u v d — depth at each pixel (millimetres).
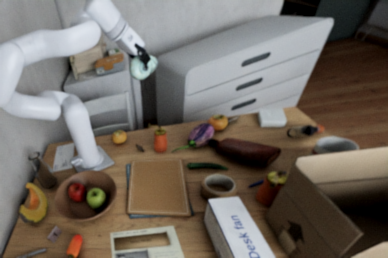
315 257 440
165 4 1596
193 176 784
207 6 1566
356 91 1807
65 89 1625
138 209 741
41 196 864
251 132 855
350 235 351
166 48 1803
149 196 767
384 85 1764
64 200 849
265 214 613
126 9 1654
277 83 1278
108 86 1555
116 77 1499
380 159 432
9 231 864
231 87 1241
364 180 470
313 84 2030
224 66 1148
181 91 1243
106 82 1536
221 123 879
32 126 1135
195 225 650
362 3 2214
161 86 1460
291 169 461
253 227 493
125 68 1493
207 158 826
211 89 1227
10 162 916
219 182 721
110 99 1248
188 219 671
